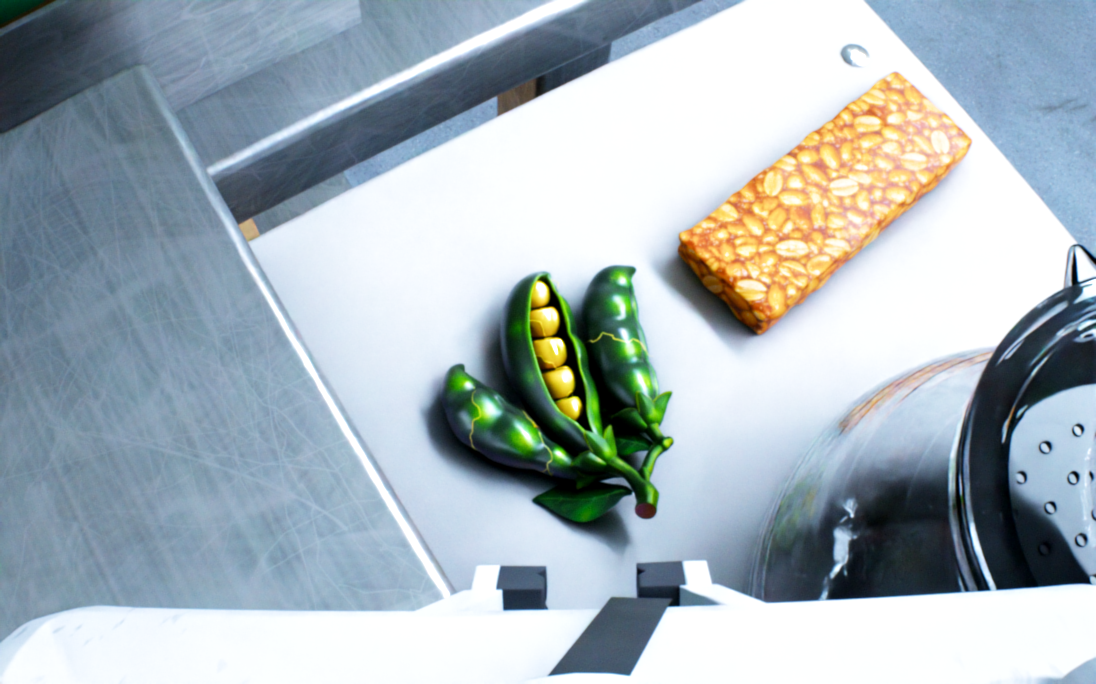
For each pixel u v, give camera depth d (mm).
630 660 177
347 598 288
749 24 508
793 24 509
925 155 465
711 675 193
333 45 476
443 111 499
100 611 220
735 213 451
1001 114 1583
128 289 321
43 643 201
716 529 417
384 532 295
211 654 204
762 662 196
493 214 466
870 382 441
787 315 451
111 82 350
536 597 256
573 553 412
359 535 295
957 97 1592
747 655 199
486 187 471
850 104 474
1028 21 1655
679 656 200
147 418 306
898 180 460
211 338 316
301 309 448
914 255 463
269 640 209
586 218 466
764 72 497
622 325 432
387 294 451
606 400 434
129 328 316
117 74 351
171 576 289
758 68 498
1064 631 198
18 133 342
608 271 443
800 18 510
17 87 403
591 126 483
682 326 448
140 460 301
